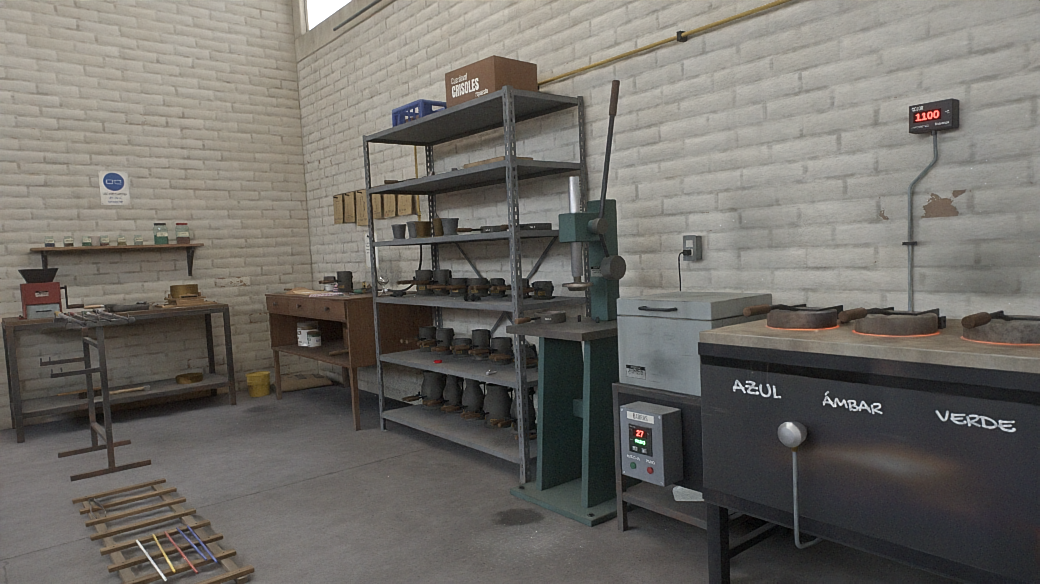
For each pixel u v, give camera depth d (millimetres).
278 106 6232
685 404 2420
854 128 2486
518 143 3952
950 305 2287
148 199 5585
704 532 2680
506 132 3205
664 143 3147
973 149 2207
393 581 2397
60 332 5235
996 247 2176
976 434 1595
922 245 2342
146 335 5599
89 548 2822
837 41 2507
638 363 2604
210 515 3113
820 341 1864
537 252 3899
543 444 3127
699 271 3054
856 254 2510
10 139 5018
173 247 5705
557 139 3695
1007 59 2117
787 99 2667
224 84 5930
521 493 3116
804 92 2618
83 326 3465
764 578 2302
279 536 2836
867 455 1792
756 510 2060
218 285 5937
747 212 2840
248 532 2895
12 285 5042
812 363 1883
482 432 3846
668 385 2500
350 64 5509
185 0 5721
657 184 3193
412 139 4482
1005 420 1549
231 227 5997
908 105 2338
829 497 1882
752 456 2058
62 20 5195
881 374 1744
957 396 1618
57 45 5178
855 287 2523
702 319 2361
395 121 4252
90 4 5303
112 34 5402
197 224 5818
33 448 4457
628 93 3287
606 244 3092
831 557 2432
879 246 2450
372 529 2858
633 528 2745
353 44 5446
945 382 1635
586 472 2900
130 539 2890
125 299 5500
